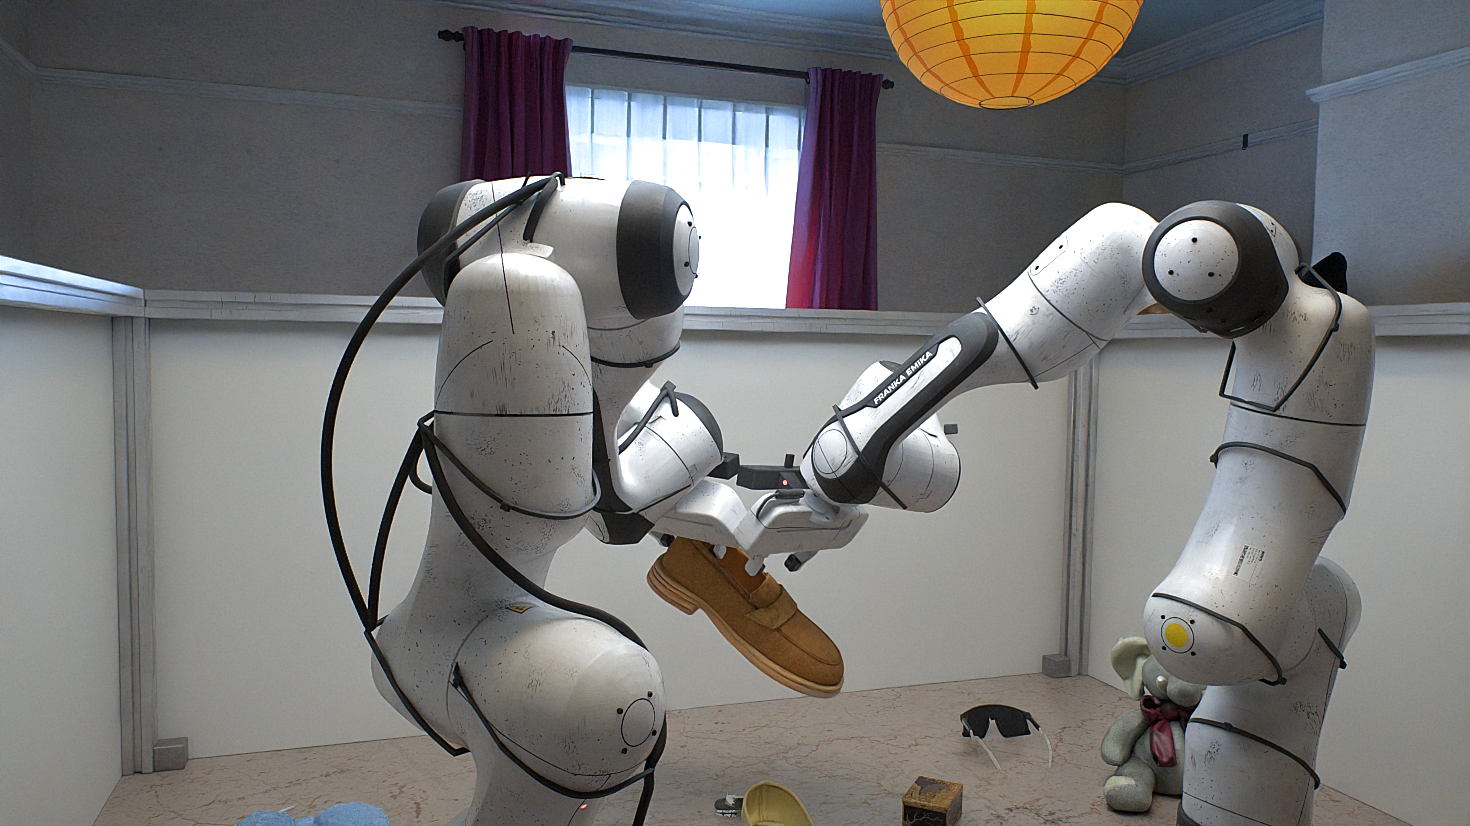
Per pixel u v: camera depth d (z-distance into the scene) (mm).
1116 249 979
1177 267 886
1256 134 4056
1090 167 4728
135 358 1453
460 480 692
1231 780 939
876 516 1892
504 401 683
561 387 700
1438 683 1353
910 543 1919
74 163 3431
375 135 3733
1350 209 3284
